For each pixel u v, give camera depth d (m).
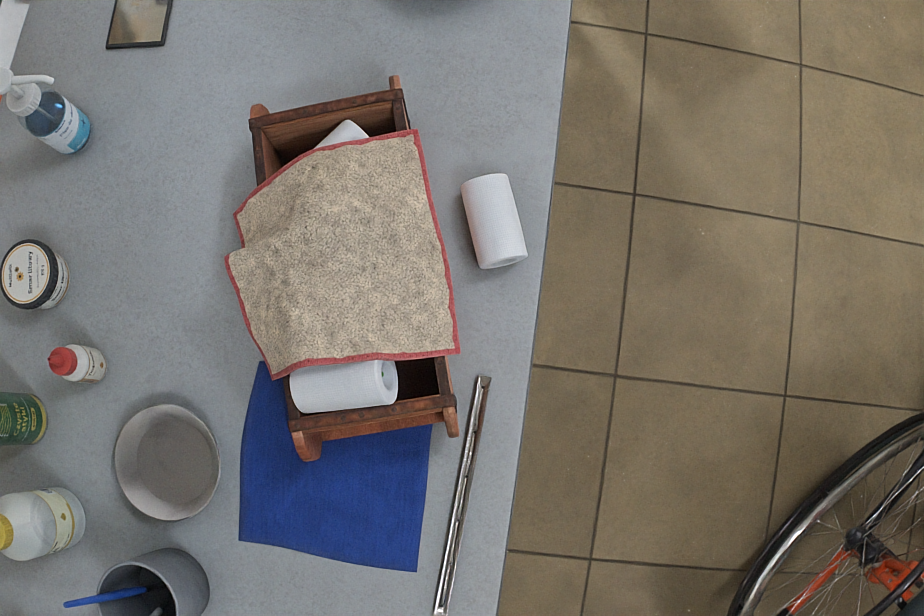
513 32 0.817
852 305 1.548
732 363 1.536
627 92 1.597
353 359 0.647
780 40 1.611
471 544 0.761
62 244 0.795
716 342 1.541
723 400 1.529
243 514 0.763
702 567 1.495
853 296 1.550
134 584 0.740
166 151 0.805
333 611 0.754
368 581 0.757
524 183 0.799
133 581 0.738
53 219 0.798
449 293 0.691
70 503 0.742
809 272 1.555
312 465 0.769
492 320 0.784
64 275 0.775
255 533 0.761
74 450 0.771
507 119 0.806
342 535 0.761
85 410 0.776
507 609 1.487
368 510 0.763
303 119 0.706
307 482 0.767
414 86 0.811
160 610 0.713
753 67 1.604
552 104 0.808
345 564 0.759
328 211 0.653
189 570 0.722
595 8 1.618
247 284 0.676
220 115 0.809
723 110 1.593
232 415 0.775
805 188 1.575
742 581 1.394
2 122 0.812
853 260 1.558
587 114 1.592
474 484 0.767
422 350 0.672
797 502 1.505
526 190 0.798
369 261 0.673
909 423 1.320
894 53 1.610
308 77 0.813
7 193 0.802
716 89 1.598
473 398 0.776
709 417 1.525
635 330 1.545
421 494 0.765
